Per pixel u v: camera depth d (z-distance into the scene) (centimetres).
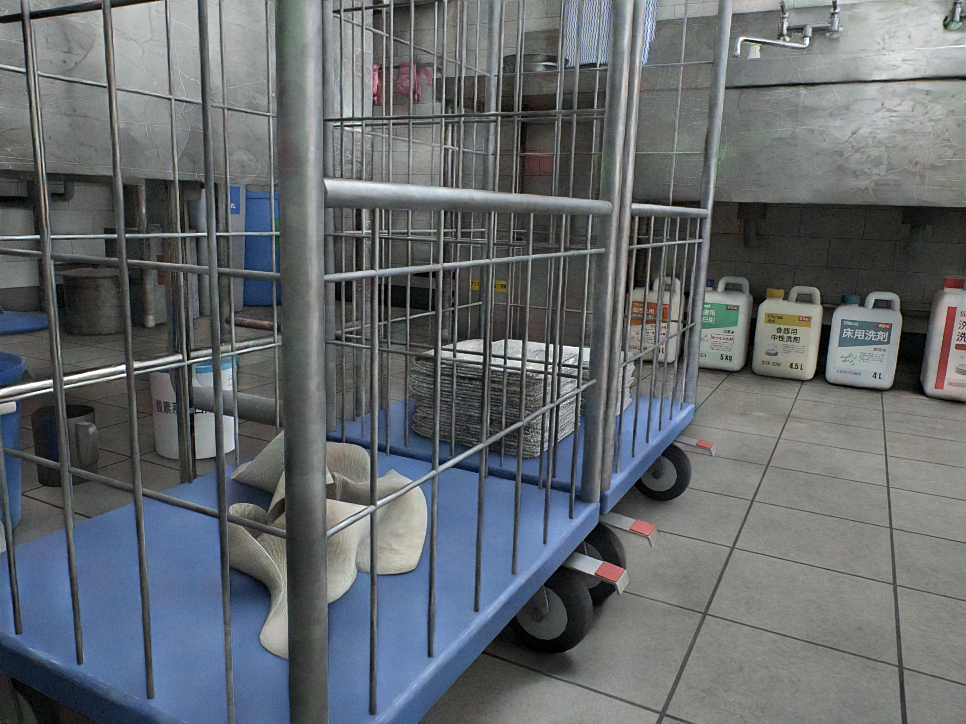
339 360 218.2
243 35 103.8
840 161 187.8
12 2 76.3
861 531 109.6
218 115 101.7
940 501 122.5
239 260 303.6
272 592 54.4
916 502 121.7
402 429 98.7
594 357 72.9
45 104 80.6
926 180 179.8
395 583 58.2
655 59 266.5
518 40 76.2
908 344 245.4
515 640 78.8
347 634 51.1
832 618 85.3
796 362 210.5
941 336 190.8
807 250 255.2
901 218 240.6
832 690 72.2
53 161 82.1
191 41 96.3
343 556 57.8
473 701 68.8
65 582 56.7
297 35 30.2
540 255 56.8
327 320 93.4
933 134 177.6
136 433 40.6
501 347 103.5
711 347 220.7
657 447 97.7
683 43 109.8
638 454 91.6
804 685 72.8
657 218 277.6
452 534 67.3
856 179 186.8
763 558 99.8
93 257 40.3
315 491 34.5
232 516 38.5
